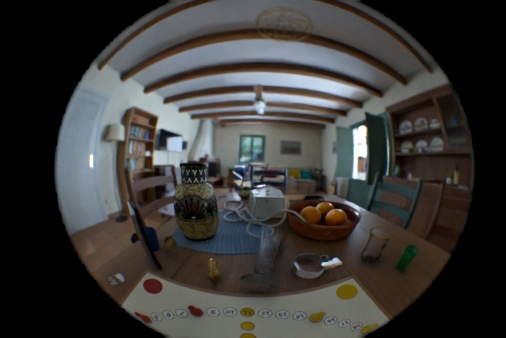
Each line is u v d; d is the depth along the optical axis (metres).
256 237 0.333
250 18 0.489
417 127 0.817
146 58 0.652
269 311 0.088
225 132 4.784
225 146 4.821
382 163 1.606
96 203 0.651
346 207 0.451
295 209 0.503
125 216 1.134
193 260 0.202
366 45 0.538
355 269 0.163
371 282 0.105
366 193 2.167
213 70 1.378
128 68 0.609
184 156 3.462
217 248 0.267
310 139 4.805
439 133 0.432
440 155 0.473
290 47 0.996
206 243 0.281
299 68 1.373
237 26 0.609
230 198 0.743
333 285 0.129
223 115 3.464
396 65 0.563
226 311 0.080
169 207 1.518
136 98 1.269
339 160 2.697
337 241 0.295
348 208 0.439
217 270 0.166
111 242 0.495
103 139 0.805
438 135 0.459
